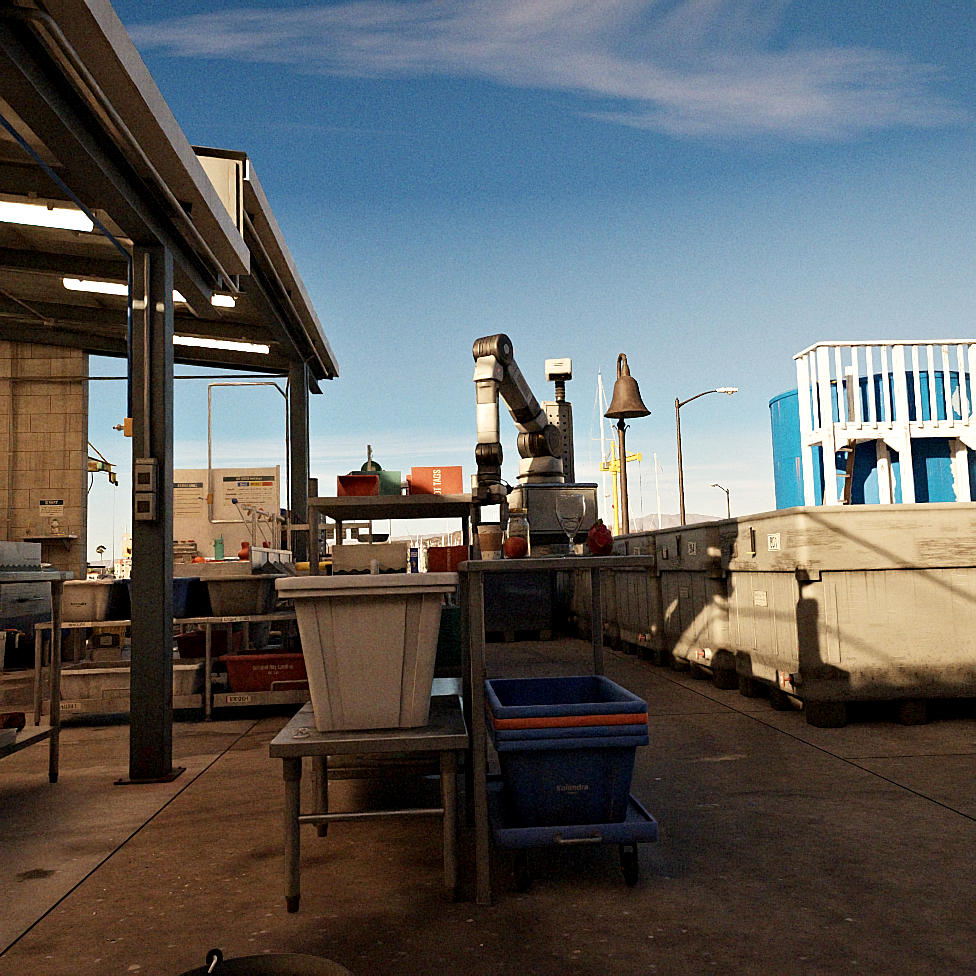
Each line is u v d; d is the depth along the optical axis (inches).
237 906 91.95
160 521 153.75
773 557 192.98
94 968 78.77
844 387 423.91
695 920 84.79
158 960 79.84
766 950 78.01
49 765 151.40
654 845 107.33
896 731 173.14
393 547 125.96
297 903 90.06
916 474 410.02
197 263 186.67
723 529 226.84
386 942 81.84
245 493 311.00
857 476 418.30
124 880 101.14
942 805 122.05
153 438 154.95
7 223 260.91
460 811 124.67
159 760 150.17
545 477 114.07
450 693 242.37
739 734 173.95
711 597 235.87
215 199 169.07
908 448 392.83
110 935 85.82
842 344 393.84
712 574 234.16
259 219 225.90
